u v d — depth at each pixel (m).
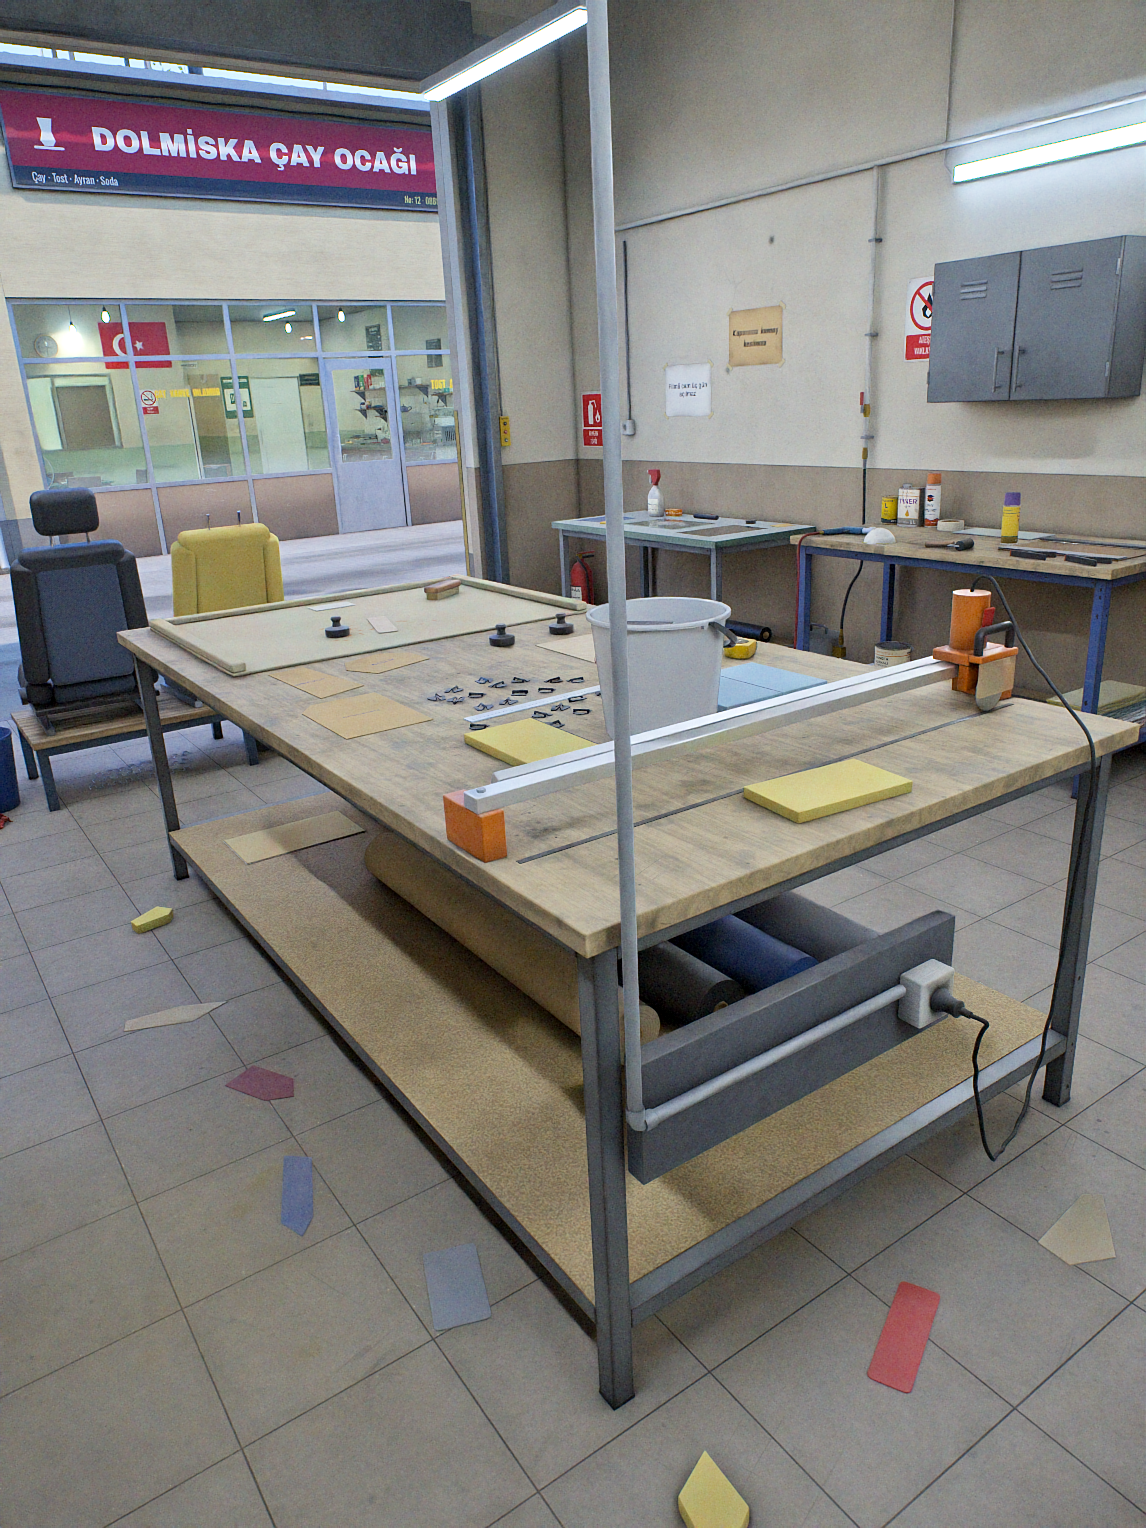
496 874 1.518
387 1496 1.542
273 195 11.720
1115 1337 1.737
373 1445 1.619
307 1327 1.833
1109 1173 2.092
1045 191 4.170
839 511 5.380
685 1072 1.492
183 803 4.333
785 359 5.449
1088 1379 1.667
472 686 2.522
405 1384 1.717
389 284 12.751
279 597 4.649
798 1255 1.932
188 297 11.531
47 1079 2.560
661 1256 1.713
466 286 6.381
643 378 6.393
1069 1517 1.468
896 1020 1.767
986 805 1.840
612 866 1.525
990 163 4.271
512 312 6.601
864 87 4.724
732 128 5.396
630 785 1.272
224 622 3.388
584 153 6.376
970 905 3.177
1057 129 4.080
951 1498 1.501
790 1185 1.852
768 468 5.716
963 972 2.822
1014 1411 1.622
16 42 4.989
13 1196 2.178
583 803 1.765
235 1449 1.623
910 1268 1.892
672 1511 1.502
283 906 2.986
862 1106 2.044
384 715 2.315
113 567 4.161
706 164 5.595
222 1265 1.975
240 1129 2.347
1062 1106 2.289
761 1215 1.790
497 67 4.300
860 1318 1.796
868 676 2.087
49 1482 1.587
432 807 1.781
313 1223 2.066
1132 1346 1.720
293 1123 2.358
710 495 6.138
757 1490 1.525
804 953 2.345
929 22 4.407
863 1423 1.615
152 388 15.005
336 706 2.403
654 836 1.620
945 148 4.437
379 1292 1.897
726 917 2.506
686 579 6.481
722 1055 1.530
